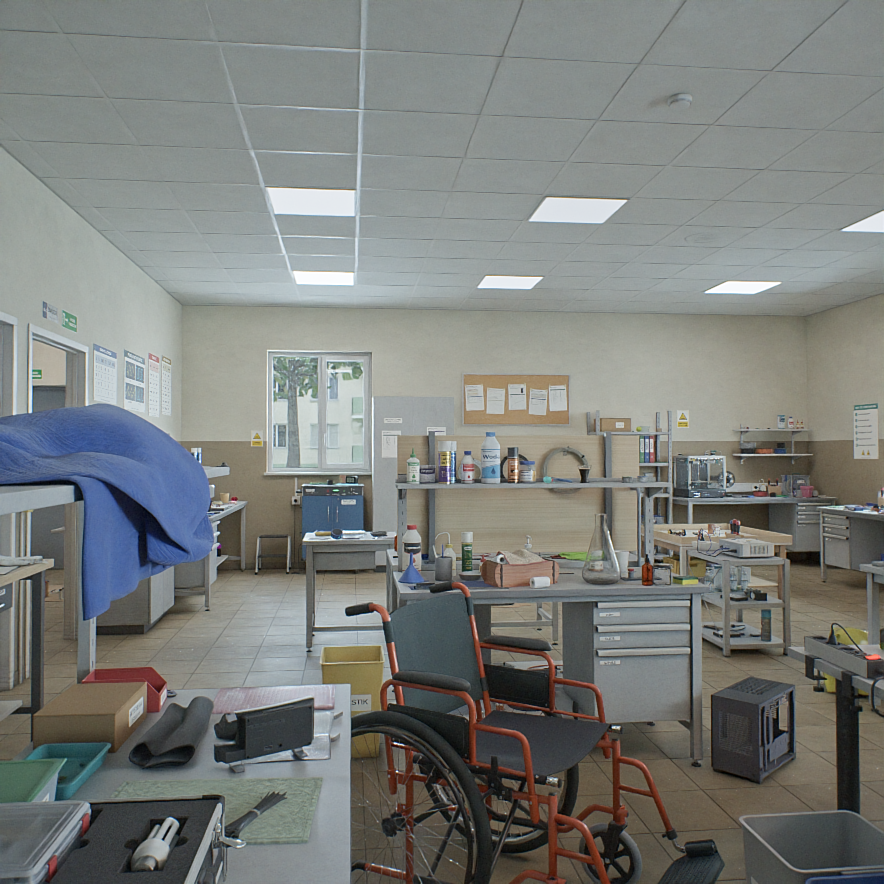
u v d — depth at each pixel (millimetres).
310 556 5455
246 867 1114
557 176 4978
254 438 9341
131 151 4558
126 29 3246
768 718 3620
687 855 2340
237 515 9301
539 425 9703
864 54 3461
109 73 3622
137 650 5498
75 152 4572
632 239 6462
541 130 4271
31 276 4909
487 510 4103
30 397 4864
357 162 4732
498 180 5055
